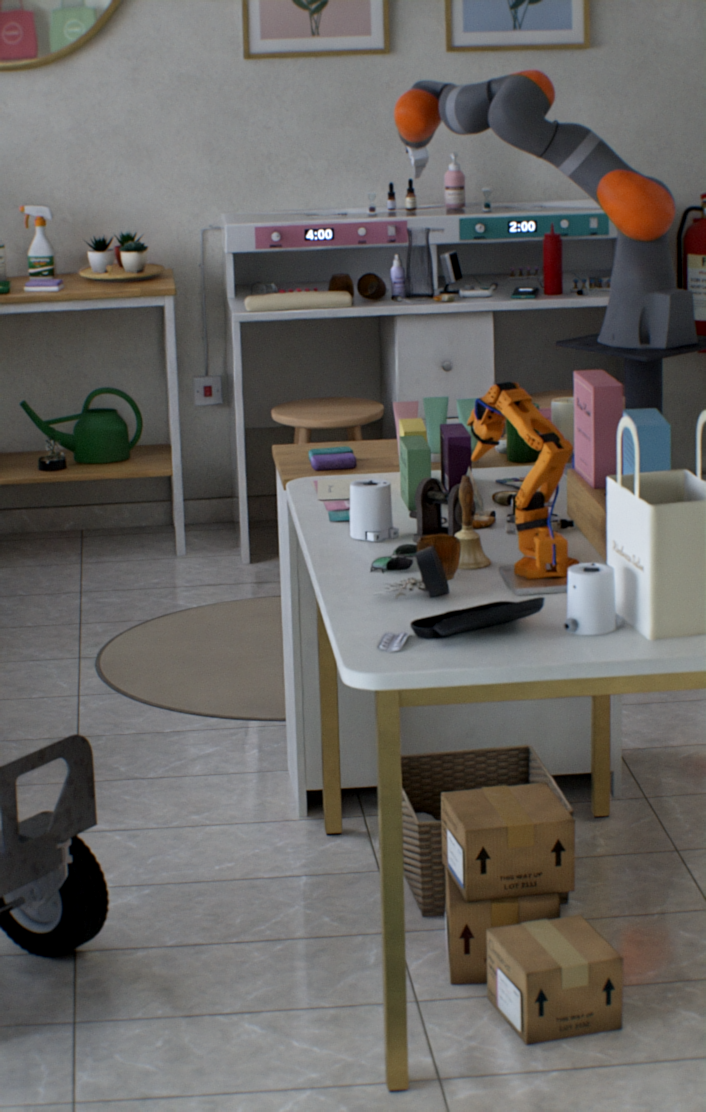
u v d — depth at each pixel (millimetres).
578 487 4579
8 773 4304
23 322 7477
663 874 4928
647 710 5887
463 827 4408
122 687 6152
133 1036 4298
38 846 4398
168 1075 4152
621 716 5299
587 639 3954
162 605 6847
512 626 4033
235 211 7449
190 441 7626
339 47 7333
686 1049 4186
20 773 4331
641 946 4601
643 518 3917
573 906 4792
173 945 4669
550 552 4231
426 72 7390
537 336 7601
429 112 6740
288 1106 4036
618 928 4684
